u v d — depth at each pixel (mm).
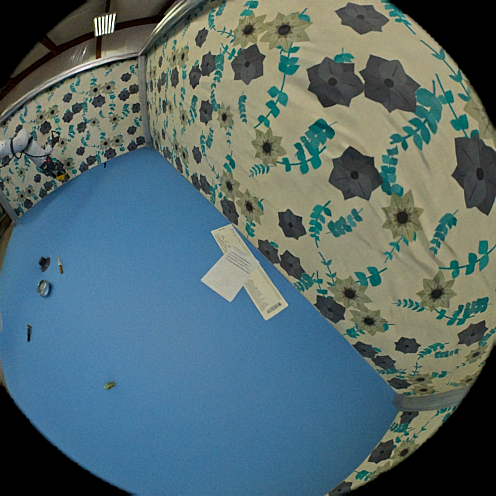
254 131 238
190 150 454
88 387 120
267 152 242
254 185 309
